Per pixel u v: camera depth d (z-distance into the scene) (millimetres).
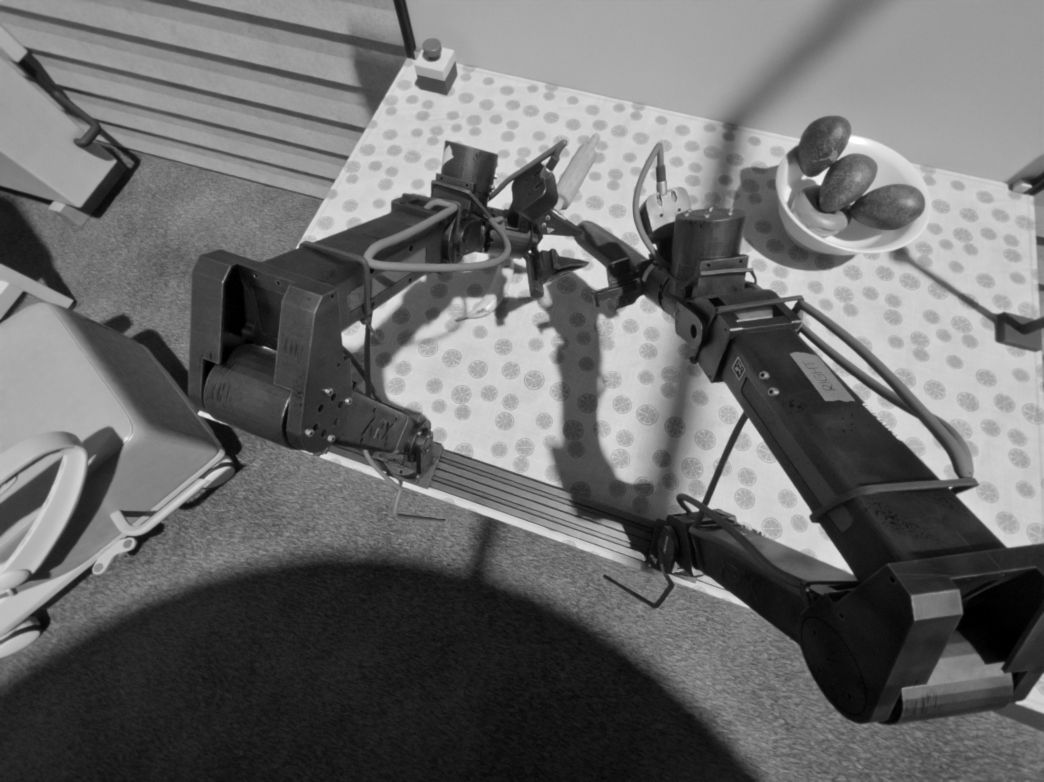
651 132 899
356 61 1246
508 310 769
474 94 943
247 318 291
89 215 1941
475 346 748
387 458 582
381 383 728
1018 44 659
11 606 1238
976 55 685
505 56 925
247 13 1214
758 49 768
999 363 721
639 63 852
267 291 263
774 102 838
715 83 841
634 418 701
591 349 742
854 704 231
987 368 718
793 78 792
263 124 1612
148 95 1664
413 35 946
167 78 1541
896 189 689
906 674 206
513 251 537
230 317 288
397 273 357
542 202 463
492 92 944
